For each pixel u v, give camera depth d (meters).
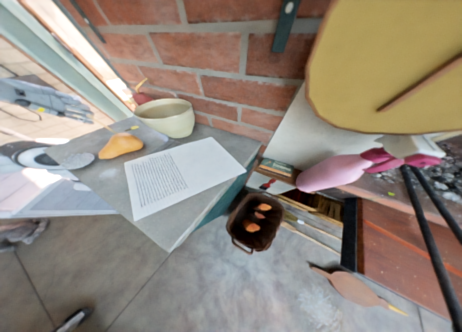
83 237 0.864
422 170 0.381
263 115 0.270
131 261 0.774
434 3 0.077
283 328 0.597
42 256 0.792
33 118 0.806
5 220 0.944
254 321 0.612
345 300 0.659
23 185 0.638
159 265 0.760
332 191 0.423
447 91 0.104
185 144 0.338
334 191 0.416
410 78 0.107
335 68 0.123
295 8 0.121
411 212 0.325
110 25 0.250
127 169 0.278
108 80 3.645
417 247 0.292
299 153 0.326
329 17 0.099
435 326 0.600
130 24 0.227
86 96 0.859
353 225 0.344
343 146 0.245
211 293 0.678
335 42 0.108
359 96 0.133
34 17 0.616
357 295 0.645
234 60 0.198
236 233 0.720
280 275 0.727
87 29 0.289
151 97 0.411
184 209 0.218
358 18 0.093
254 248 0.606
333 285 0.671
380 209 0.354
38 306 0.647
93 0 0.220
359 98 0.135
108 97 0.948
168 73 0.289
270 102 0.233
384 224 0.327
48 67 0.682
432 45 0.089
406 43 0.093
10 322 0.611
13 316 0.624
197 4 0.158
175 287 0.694
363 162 0.190
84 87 0.829
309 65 0.130
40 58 0.650
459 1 0.073
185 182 0.253
